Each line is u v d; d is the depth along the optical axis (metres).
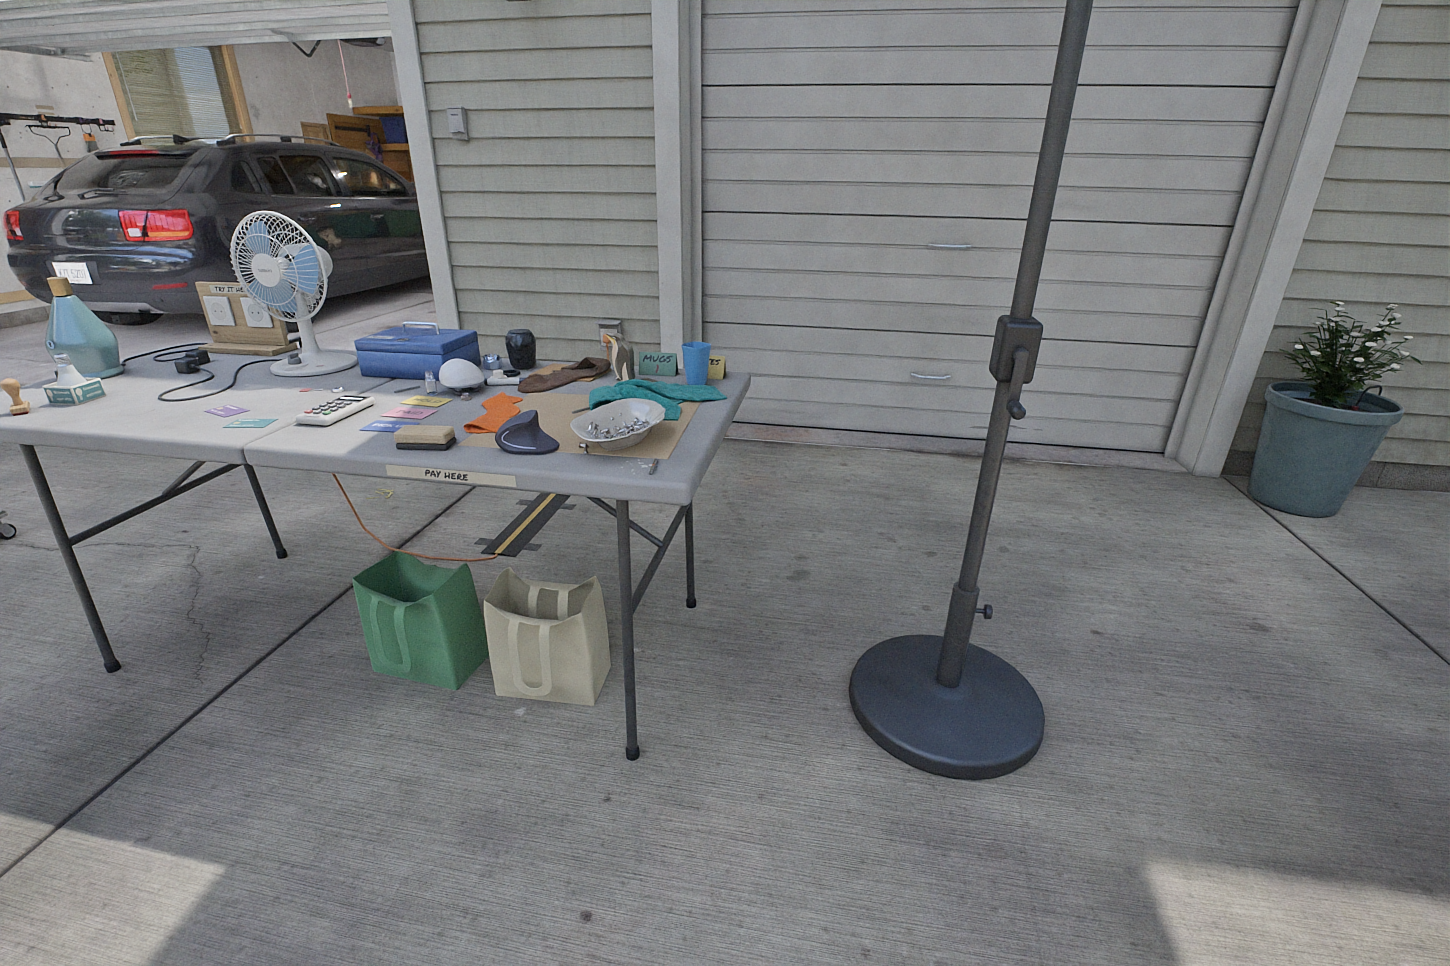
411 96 2.948
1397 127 2.394
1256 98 2.611
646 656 1.846
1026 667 1.818
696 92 2.925
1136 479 2.992
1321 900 1.215
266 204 5.252
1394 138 2.405
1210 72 2.604
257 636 1.899
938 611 2.054
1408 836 1.336
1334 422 2.466
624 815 1.382
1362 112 2.389
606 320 3.237
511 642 1.564
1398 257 2.563
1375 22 2.280
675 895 1.226
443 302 3.342
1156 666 1.824
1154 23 2.572
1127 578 2.235
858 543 2.435
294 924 1.162
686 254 3.121
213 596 2.077
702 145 3.059
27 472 2.929
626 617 1.370
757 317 3.349
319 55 8.949
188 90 7.258
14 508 2.607
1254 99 2.614
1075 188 2.867
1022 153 2.848
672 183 2.910
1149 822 1.373
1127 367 3.131
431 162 3.056
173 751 1.510
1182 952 1.134
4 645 1.838
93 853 1.273
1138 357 3.104
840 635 1.941
